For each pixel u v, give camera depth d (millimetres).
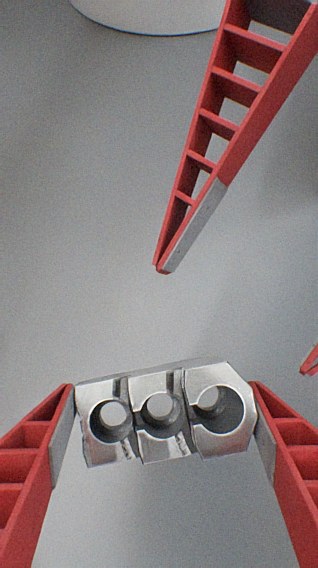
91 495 247
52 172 352
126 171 346
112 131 366
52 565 234
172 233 181
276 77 159
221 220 319
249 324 283
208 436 150
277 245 306
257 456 248
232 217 319
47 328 294
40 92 394
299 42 157
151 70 394
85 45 417
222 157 165
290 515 120
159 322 289
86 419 169
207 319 287
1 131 377
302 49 162
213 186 167
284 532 231
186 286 298
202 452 149
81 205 336
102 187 341
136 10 391
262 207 320
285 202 321
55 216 333
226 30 166
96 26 428
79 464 255
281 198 322
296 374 266
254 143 177
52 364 283
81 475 252
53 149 363
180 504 241
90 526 241
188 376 152
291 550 228
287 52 155
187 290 297
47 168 355
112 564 232
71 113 379
